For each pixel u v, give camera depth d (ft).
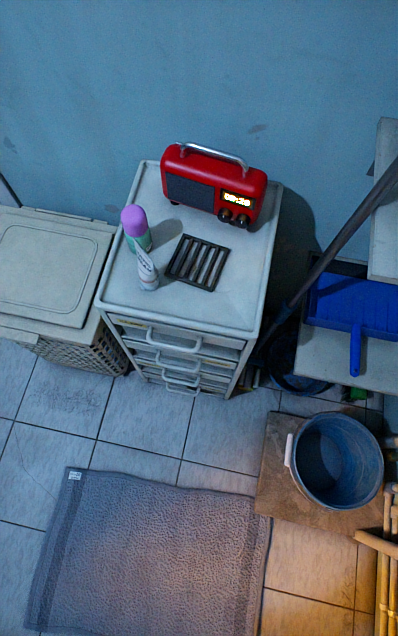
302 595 3.809
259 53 1.923
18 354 4.673
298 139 2.350
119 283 2.374
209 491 4.113
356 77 1.930
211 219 2.537
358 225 1.994
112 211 3.516
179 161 2.214
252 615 3.728
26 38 2.118
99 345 3.210
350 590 3.823
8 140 2.925
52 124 2.673
